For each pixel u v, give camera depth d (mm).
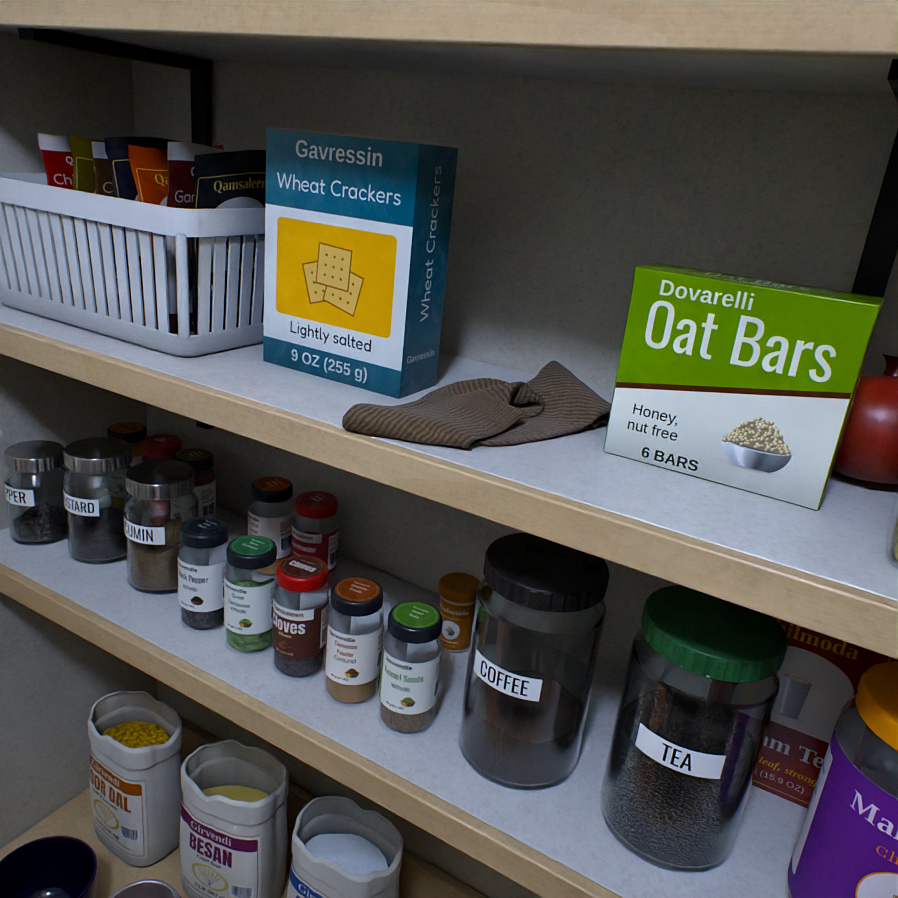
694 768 545
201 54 813
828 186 608
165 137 944
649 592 774
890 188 576
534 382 671
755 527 482
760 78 543
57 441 987
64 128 891
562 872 571
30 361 735
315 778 1112
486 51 545
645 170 674
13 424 930
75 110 896
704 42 383
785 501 525
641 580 775
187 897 1031
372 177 614
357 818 956
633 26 397
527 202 734
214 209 667
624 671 804
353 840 950
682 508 499
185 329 689
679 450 552
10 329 740
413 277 626
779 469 521
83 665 1117
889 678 514
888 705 487
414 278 628
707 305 517
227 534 782
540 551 634
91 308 741
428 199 615
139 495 814
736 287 505
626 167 681
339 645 690
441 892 1015
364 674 702
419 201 605
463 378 734
